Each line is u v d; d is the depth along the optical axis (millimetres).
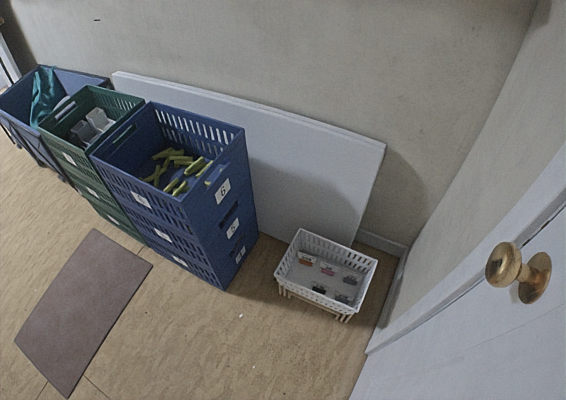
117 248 1354
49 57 1494
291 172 1090
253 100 1046
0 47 1376
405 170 952
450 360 396
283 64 874
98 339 1081
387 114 834
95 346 1061
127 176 782
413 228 1137
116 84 1246
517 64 507
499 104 593
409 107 779
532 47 428
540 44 389
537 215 286
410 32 623
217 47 932
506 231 360
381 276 1260
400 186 1014
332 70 813
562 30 302
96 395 938
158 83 1128
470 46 568
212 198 860
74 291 1209
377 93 799
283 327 1143
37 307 1143
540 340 207
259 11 766
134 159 1028
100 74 1370
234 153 881
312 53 801
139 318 1156
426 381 445
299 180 1096
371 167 921
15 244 1358
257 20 792
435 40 605
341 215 1104
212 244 966
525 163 386
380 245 1305
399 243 1250
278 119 974
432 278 705
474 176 657
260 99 1028
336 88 853
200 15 857
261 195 1242
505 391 219
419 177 942
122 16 992
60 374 966
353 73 789
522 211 329
